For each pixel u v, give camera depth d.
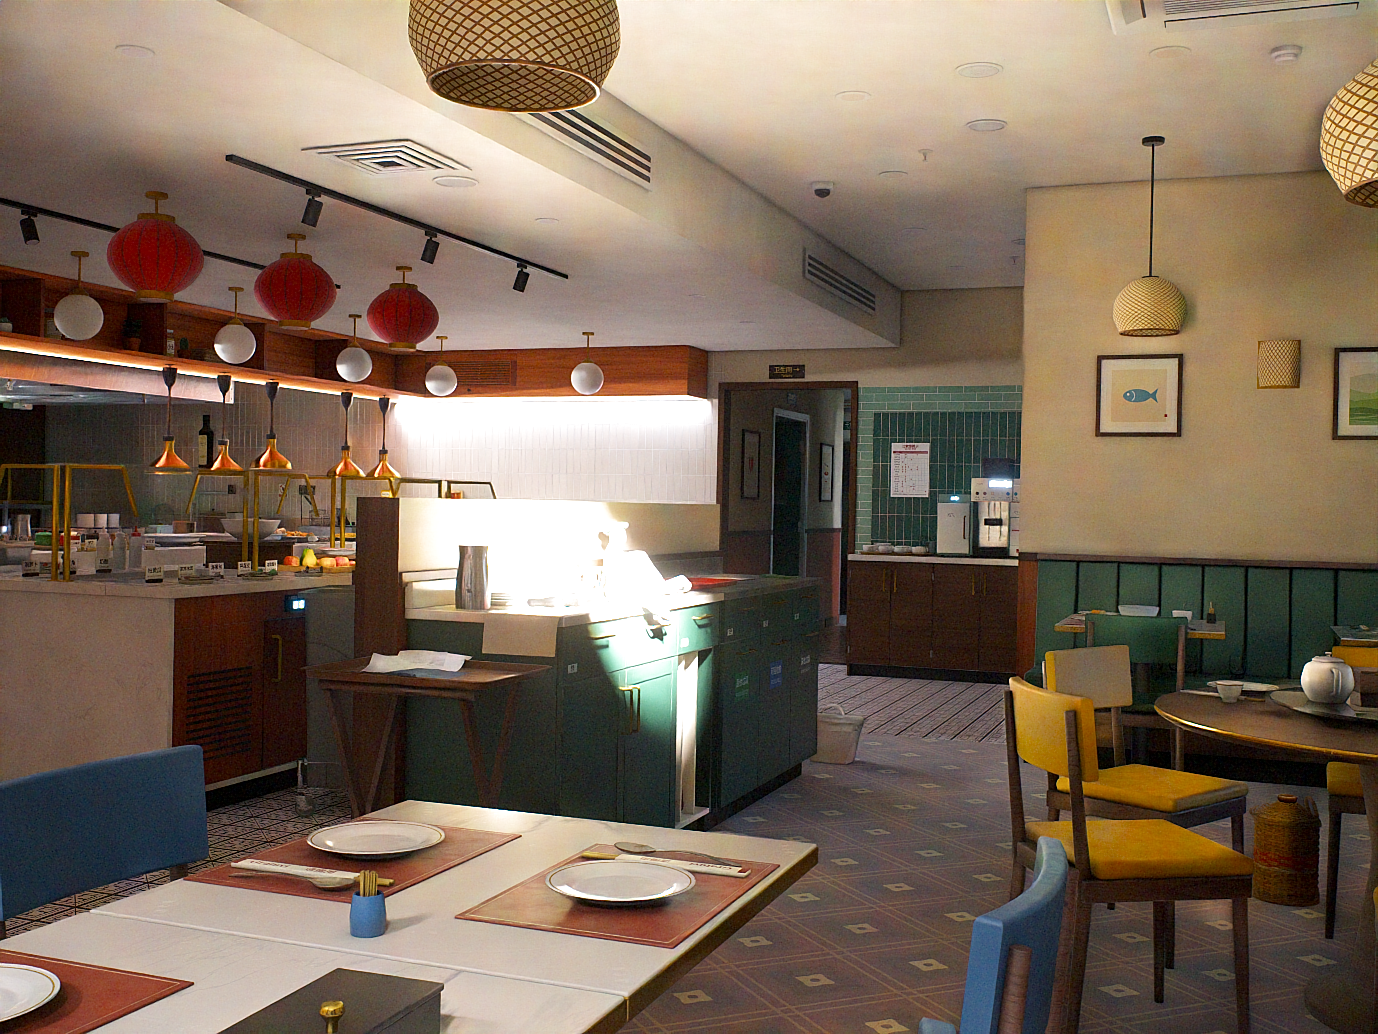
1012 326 10.741
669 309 9.185
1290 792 6.395
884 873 4.834
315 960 1.517
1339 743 3.111
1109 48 5.191
